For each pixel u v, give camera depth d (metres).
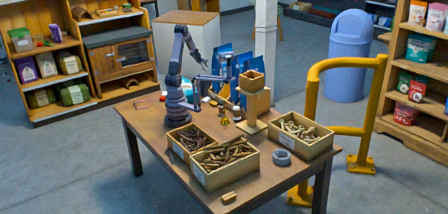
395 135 3.518
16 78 3.728
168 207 2.855
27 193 3.050
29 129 3.972
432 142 3.264
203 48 4.799
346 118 3.962
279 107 4.228
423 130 3.425
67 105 4.134
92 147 3.627
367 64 2.725
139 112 2.793
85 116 4.188
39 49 3.766
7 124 4.082
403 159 3.298
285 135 2.270
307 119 2.397
